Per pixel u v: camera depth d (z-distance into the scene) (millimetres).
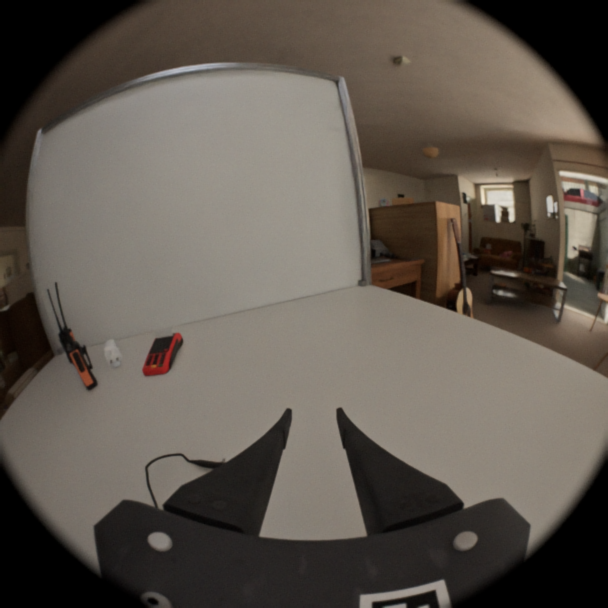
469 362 337
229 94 537
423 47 551
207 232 683
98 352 522
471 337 418
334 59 921
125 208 534
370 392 330
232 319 731
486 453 153
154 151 514
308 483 188
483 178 3785
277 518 143
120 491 128
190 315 731
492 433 176
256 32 551
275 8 333
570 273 2883
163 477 176
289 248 812
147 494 142
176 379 403
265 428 279
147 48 347
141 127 452
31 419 143
